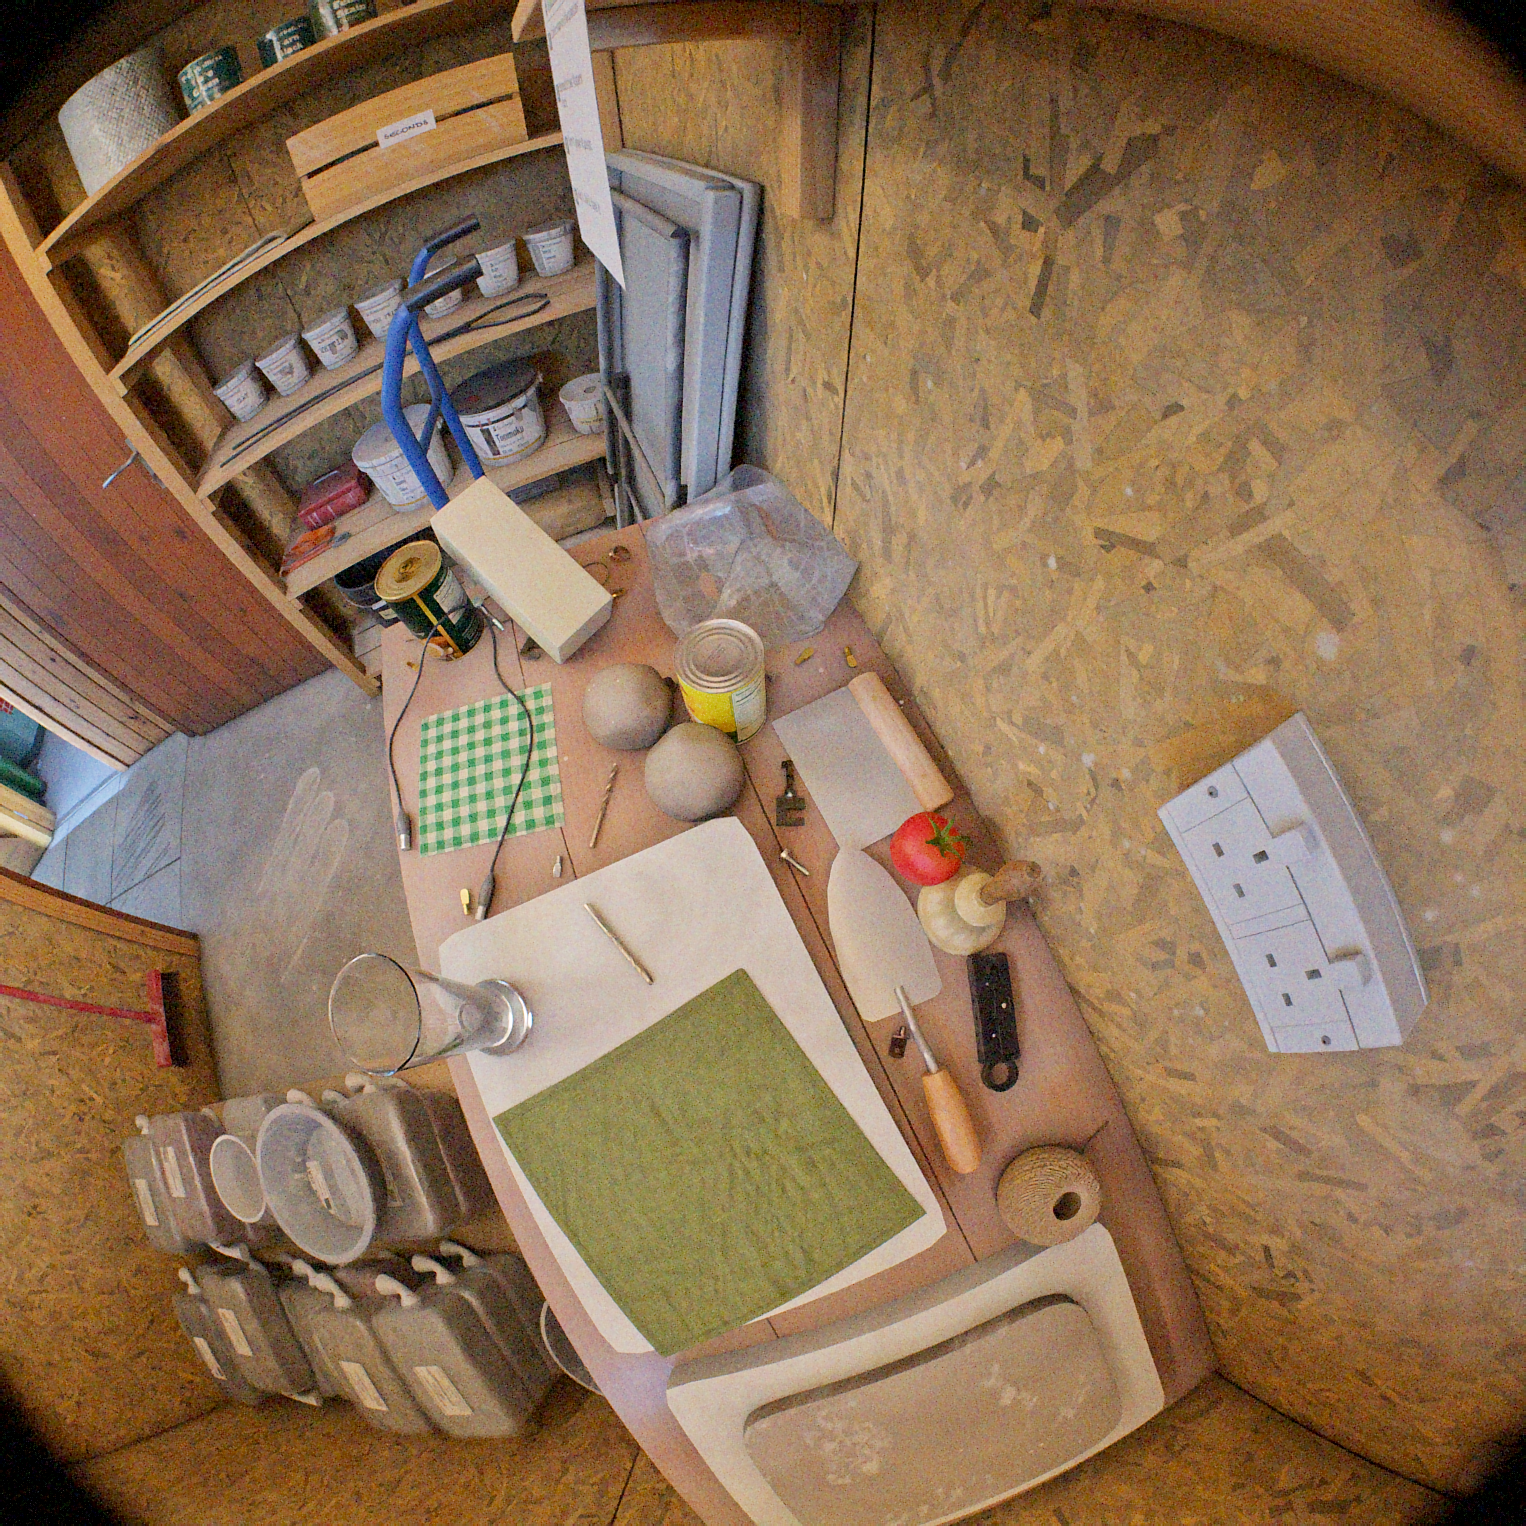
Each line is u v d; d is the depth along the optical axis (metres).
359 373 0.794
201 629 1.122
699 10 0.133
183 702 1.276
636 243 0.651
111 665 0.974
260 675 1.395
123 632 0.934
